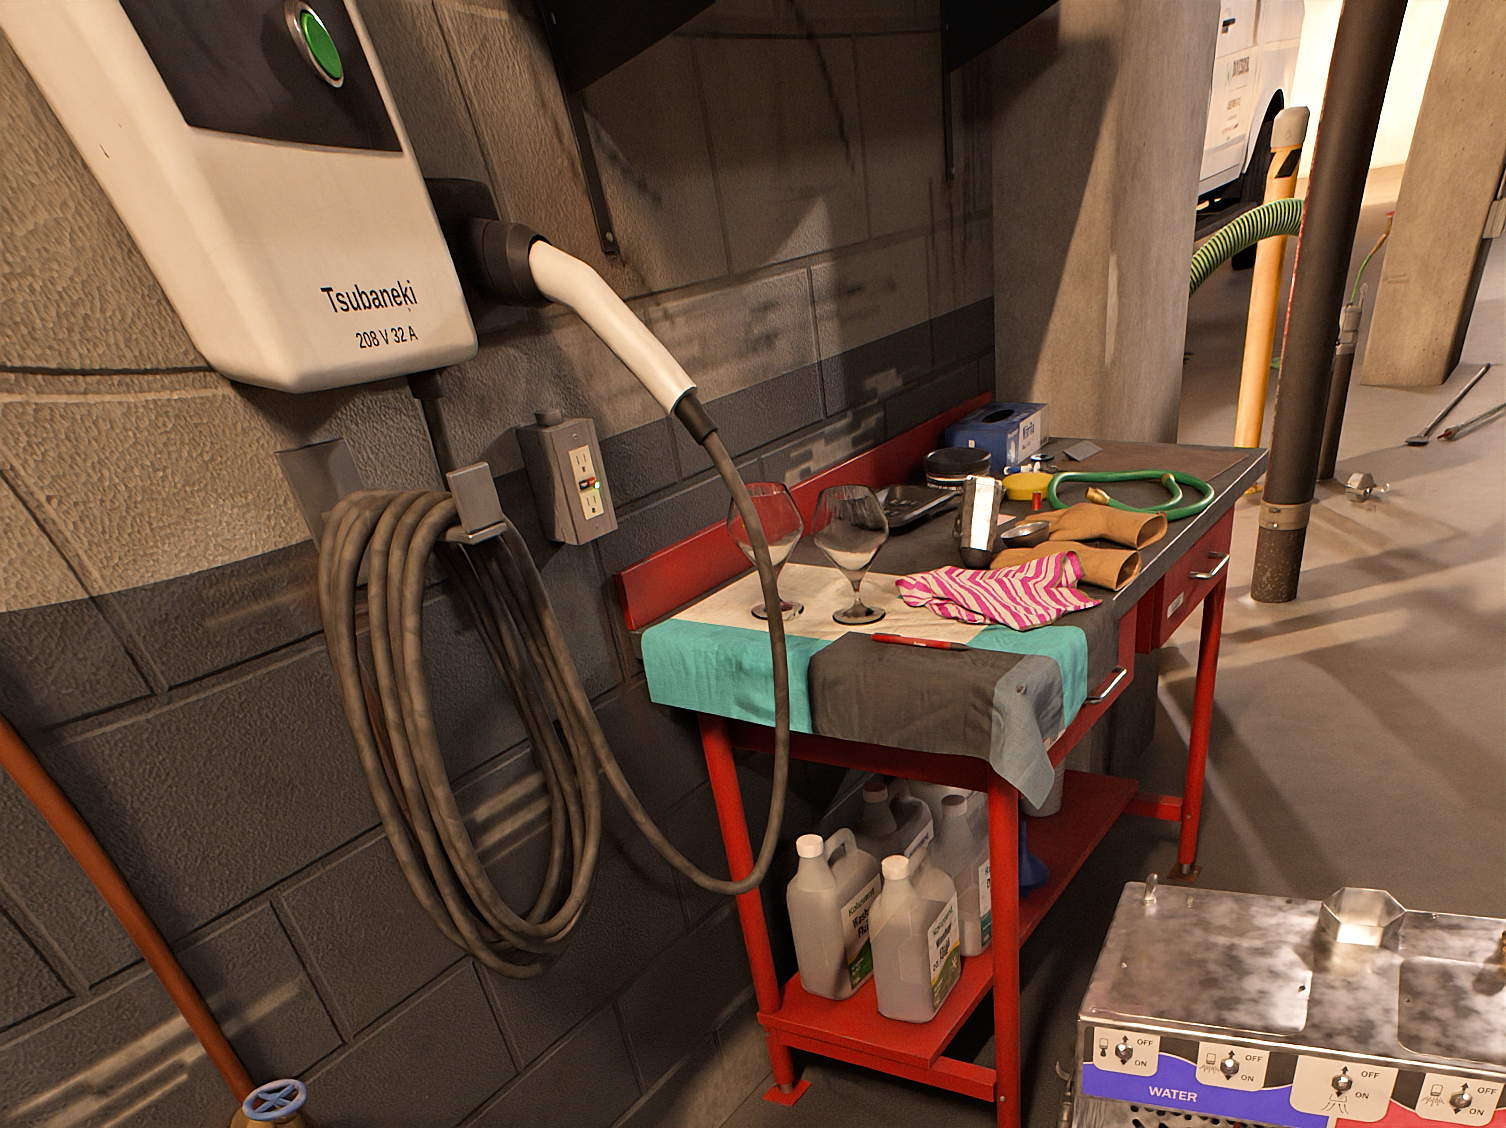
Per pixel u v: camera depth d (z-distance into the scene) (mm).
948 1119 2125
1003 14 1908
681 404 1210
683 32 1475
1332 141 3308
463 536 1099
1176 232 2474
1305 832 2874
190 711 1103
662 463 1576
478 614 1285
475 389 1293
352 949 1324
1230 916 1079
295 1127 1224
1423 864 2732
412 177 1095
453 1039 1494
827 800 2188
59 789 1006
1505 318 7784
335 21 1040
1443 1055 912
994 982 1772
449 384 1264
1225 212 9292
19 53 971
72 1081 1094
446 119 1227
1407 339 6520
